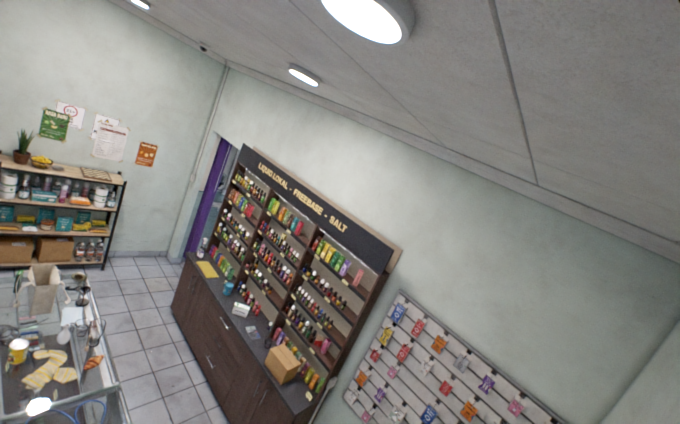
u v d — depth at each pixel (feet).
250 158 10.575
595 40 1.337
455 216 6.546
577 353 5.082
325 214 8.196
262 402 8.026
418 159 7.196
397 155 7.559
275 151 10.567
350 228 7.638
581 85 1.727
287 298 8.947
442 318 6.538
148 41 10.920
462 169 6.532
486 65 2.060
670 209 3.052
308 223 9.223
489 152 4.796
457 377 6.222
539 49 1.598
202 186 14.333
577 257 5.184
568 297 5.217
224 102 13.025
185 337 11.387
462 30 1.788
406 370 6.873
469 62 2.142
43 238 10.873
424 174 7.072
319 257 8.229
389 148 7.719
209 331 10.026
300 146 9.793
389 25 1.919
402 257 7.251
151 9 8.614
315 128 9.435
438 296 6.633
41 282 6.704
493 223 6.060
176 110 12.617
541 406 5.265
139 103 11.586
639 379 4.478
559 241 5.360
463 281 6.331
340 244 7.835
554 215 5.436
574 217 5.254
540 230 5.551
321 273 8.738
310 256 8.796
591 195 4.164
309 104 9.694
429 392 6.506
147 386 9.121
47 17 8.979
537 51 1.624
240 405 8.687
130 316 11.104
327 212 8.157
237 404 8.778
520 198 5.796
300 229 8.982
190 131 13.412
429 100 3.624
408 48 2.438
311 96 9.521
